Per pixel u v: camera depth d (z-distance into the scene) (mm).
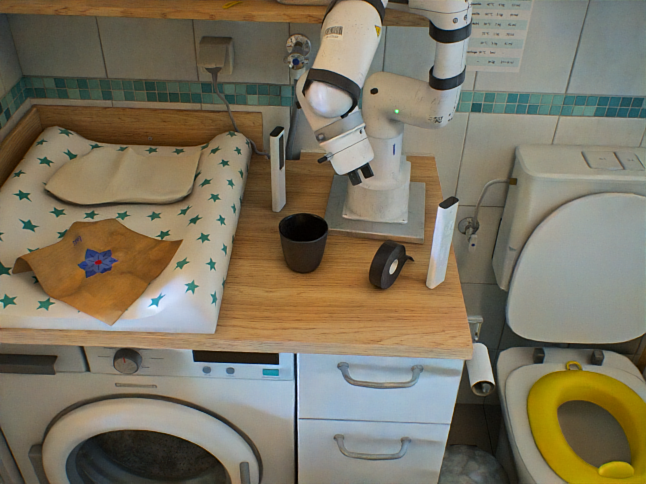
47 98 1496
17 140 1401
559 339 1650
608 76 1426
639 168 1440
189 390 1261
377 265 1133
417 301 1158
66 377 1248
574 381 1598
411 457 1302
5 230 1185
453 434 2013
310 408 1218
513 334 1910
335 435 1264
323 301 1152
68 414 1293
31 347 1194
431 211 1375
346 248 1271
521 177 1469
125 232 1239
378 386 1107
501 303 1837
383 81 1178
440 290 1182
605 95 1454
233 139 1442
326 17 981
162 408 1258
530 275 1547
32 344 1189
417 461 1310
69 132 1470
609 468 1382
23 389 1273
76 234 1171
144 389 1263
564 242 1496
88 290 1111
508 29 1369
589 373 1620
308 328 1100
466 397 2085
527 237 1526
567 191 1447
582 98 1459
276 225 1324
